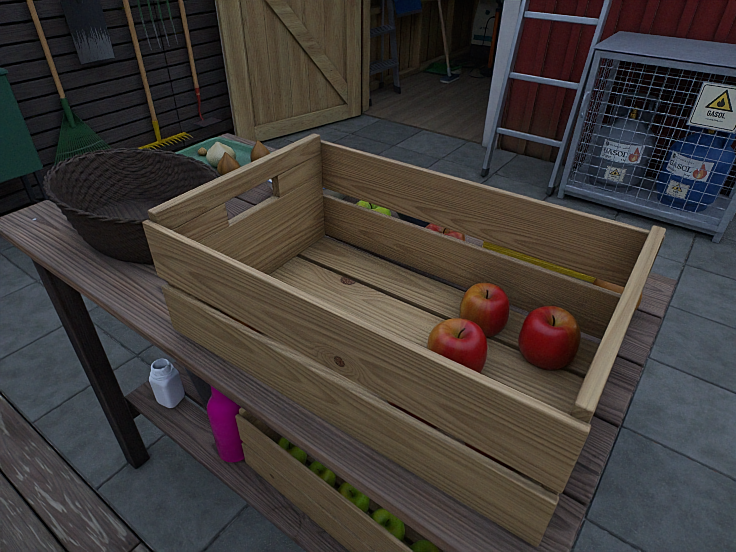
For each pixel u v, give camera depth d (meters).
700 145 2.134
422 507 0.484
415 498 0.491
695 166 2.269
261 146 1.078
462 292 0.744
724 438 1.442
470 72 4.671
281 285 0.476
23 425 1.468
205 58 2.977
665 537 1.213
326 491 0.892
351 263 0.803
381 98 4.017
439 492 0.497
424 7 4.359
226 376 0.619
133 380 1.610
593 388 0.360
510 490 0.423
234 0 2.722
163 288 0.625
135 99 2.711
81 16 2.312
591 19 2.296
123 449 1.321
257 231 0.719
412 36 4.494
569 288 0.646
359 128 3.471
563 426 0.353
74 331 1.053
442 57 4.954
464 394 0.397
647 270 0.478
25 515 1.251
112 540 1.202
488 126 3.133
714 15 2.269
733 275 2.086
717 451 1.407
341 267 0.794
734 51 2.137
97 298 0.745
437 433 0.452
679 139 2.389
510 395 0.370
